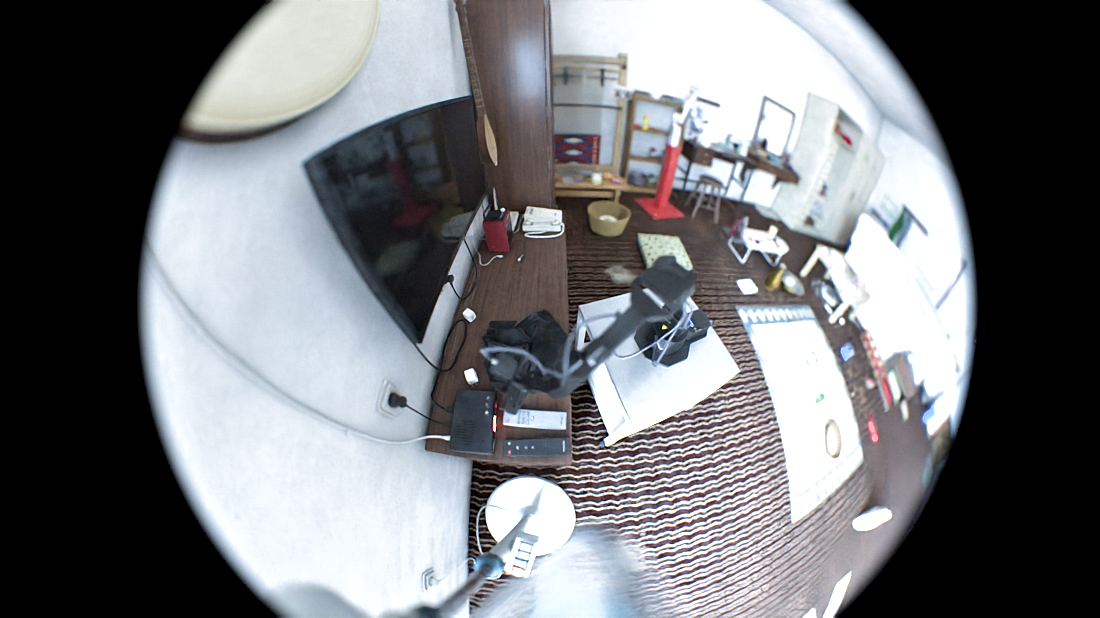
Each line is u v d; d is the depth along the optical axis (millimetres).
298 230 223
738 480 794
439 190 533
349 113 256
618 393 685
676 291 423
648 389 687
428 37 371
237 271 114
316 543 113
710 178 2096
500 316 852
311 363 257
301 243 234
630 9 1104
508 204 1308
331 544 142
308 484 171
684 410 1085
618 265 1793
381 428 418
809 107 1272
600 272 1744
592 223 2026
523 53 670
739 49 1143
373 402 410
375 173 292
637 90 1863
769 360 1217
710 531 650
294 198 200
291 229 208
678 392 672
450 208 610
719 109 1877
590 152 2402
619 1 1037
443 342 800
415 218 441
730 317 1462
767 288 1642
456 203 647
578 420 1093
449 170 572
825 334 1291
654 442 998
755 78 1375
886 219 1281
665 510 771
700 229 2178
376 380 432
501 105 870
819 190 1826
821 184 1750
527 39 614
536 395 670
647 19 1174
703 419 1044
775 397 1049
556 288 935
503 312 864
